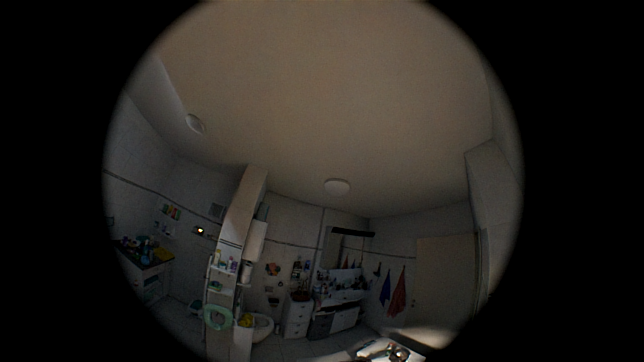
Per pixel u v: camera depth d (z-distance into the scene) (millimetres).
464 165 436
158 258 547
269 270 1469
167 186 1117
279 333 866
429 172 641
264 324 824
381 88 316
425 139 435
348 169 876
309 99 433
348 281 1797
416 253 1148
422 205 1251
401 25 104
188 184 1335
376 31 149
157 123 567
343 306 1340
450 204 1023
